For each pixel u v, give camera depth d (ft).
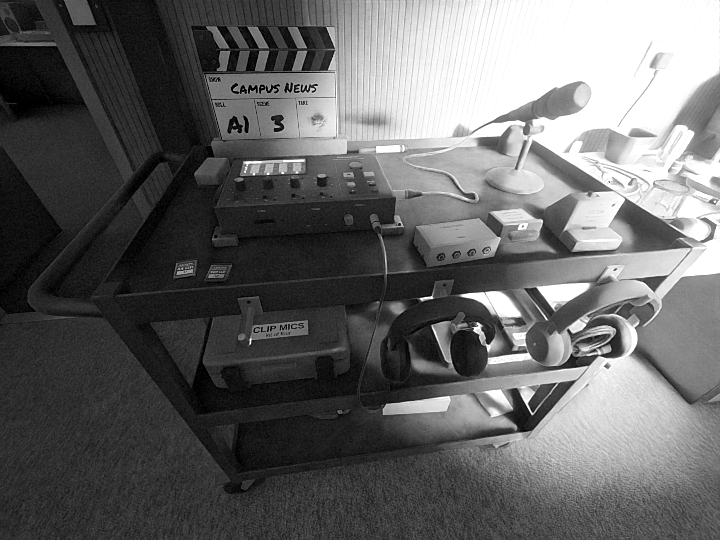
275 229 1.769
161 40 2.271
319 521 3.115
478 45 2.671
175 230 1.849
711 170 2.963
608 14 2.654
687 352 4.047
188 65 2.489
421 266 1.637
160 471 3.419
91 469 3.423
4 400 3.979
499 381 2.318
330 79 2.331
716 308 3.710
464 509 3.205
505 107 3.035
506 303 2.930
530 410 3.580
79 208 7.459
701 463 3.554
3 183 5.578
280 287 1.426
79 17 2.187
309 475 3.410
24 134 11.128
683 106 3.276
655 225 1.891
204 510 3.168
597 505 3.246
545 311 2.880
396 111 2.923
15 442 3.615
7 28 11.675
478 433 3.156
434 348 2.562
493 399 3.409
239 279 1.543
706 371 3.860
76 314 1.373
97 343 4.637
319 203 1.703
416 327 1.471
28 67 12.891
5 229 5.547
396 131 3.041
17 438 3.647
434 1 2.441
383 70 2.694
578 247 1.710
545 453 3.608
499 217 1.789
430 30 2.557
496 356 2.499
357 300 1.551
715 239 2.056
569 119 3.199
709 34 2.863
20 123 12.014
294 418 3.241
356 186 1.837
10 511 3.140
